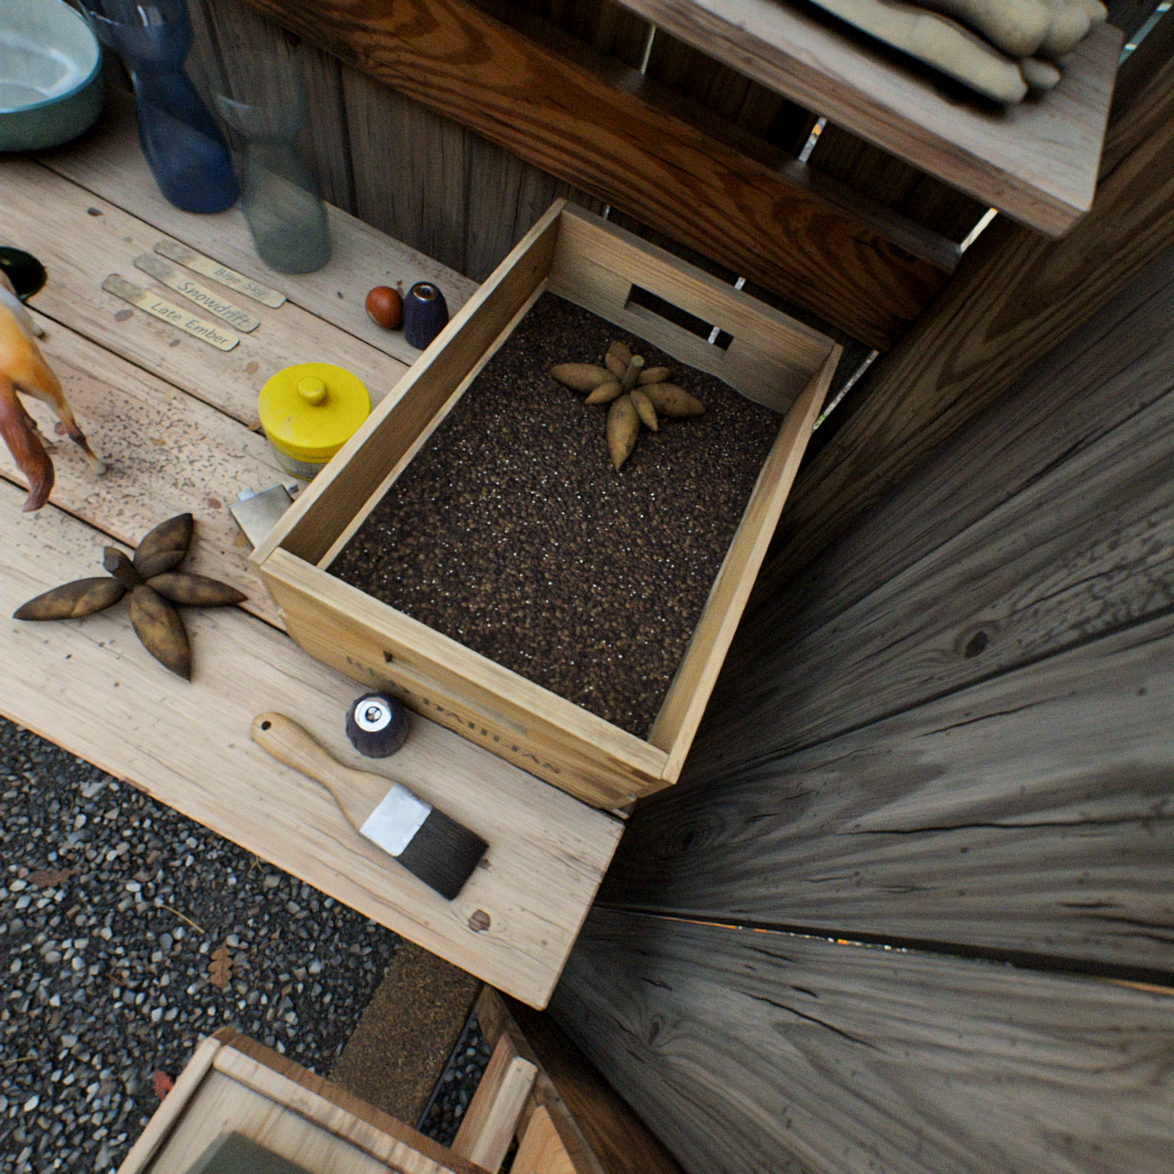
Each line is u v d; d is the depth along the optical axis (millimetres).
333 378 544
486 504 507
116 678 468
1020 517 377
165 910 1121
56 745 1188
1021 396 454
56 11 645
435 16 509
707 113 505
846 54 285
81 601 452
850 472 620
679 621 495
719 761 672
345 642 419
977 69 276
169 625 464
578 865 484
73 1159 982
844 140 486
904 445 569
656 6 289
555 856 483
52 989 1055
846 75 280
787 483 473
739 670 783
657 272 551
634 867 761
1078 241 398
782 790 490
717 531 540
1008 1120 207
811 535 715
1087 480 336
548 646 470
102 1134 996
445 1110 1090
